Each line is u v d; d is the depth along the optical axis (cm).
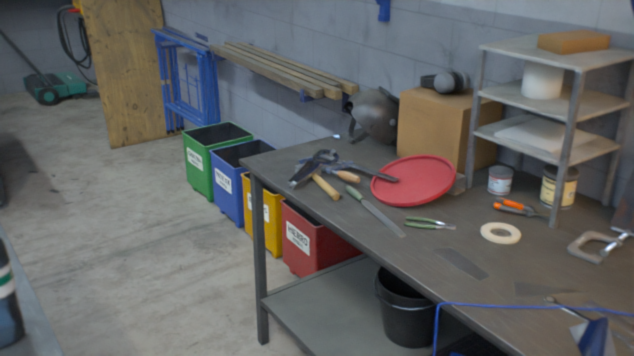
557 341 149.3
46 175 456.4
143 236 374.2
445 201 215.0
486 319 156.4
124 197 422.3
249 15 389.6
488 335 153.1
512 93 206.9
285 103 377.8
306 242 308.2
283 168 241.8
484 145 236.1
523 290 167.3
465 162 231.6
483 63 205.9
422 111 235.0
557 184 192.1
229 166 363.8
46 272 341.1
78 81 618.4
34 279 335.3
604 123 208.0
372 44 296.1
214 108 440.3
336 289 279.4
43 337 149.2
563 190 192.7
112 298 318.2
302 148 260.6
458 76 232.5
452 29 252.4
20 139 522.5
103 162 477.3
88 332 294.5
